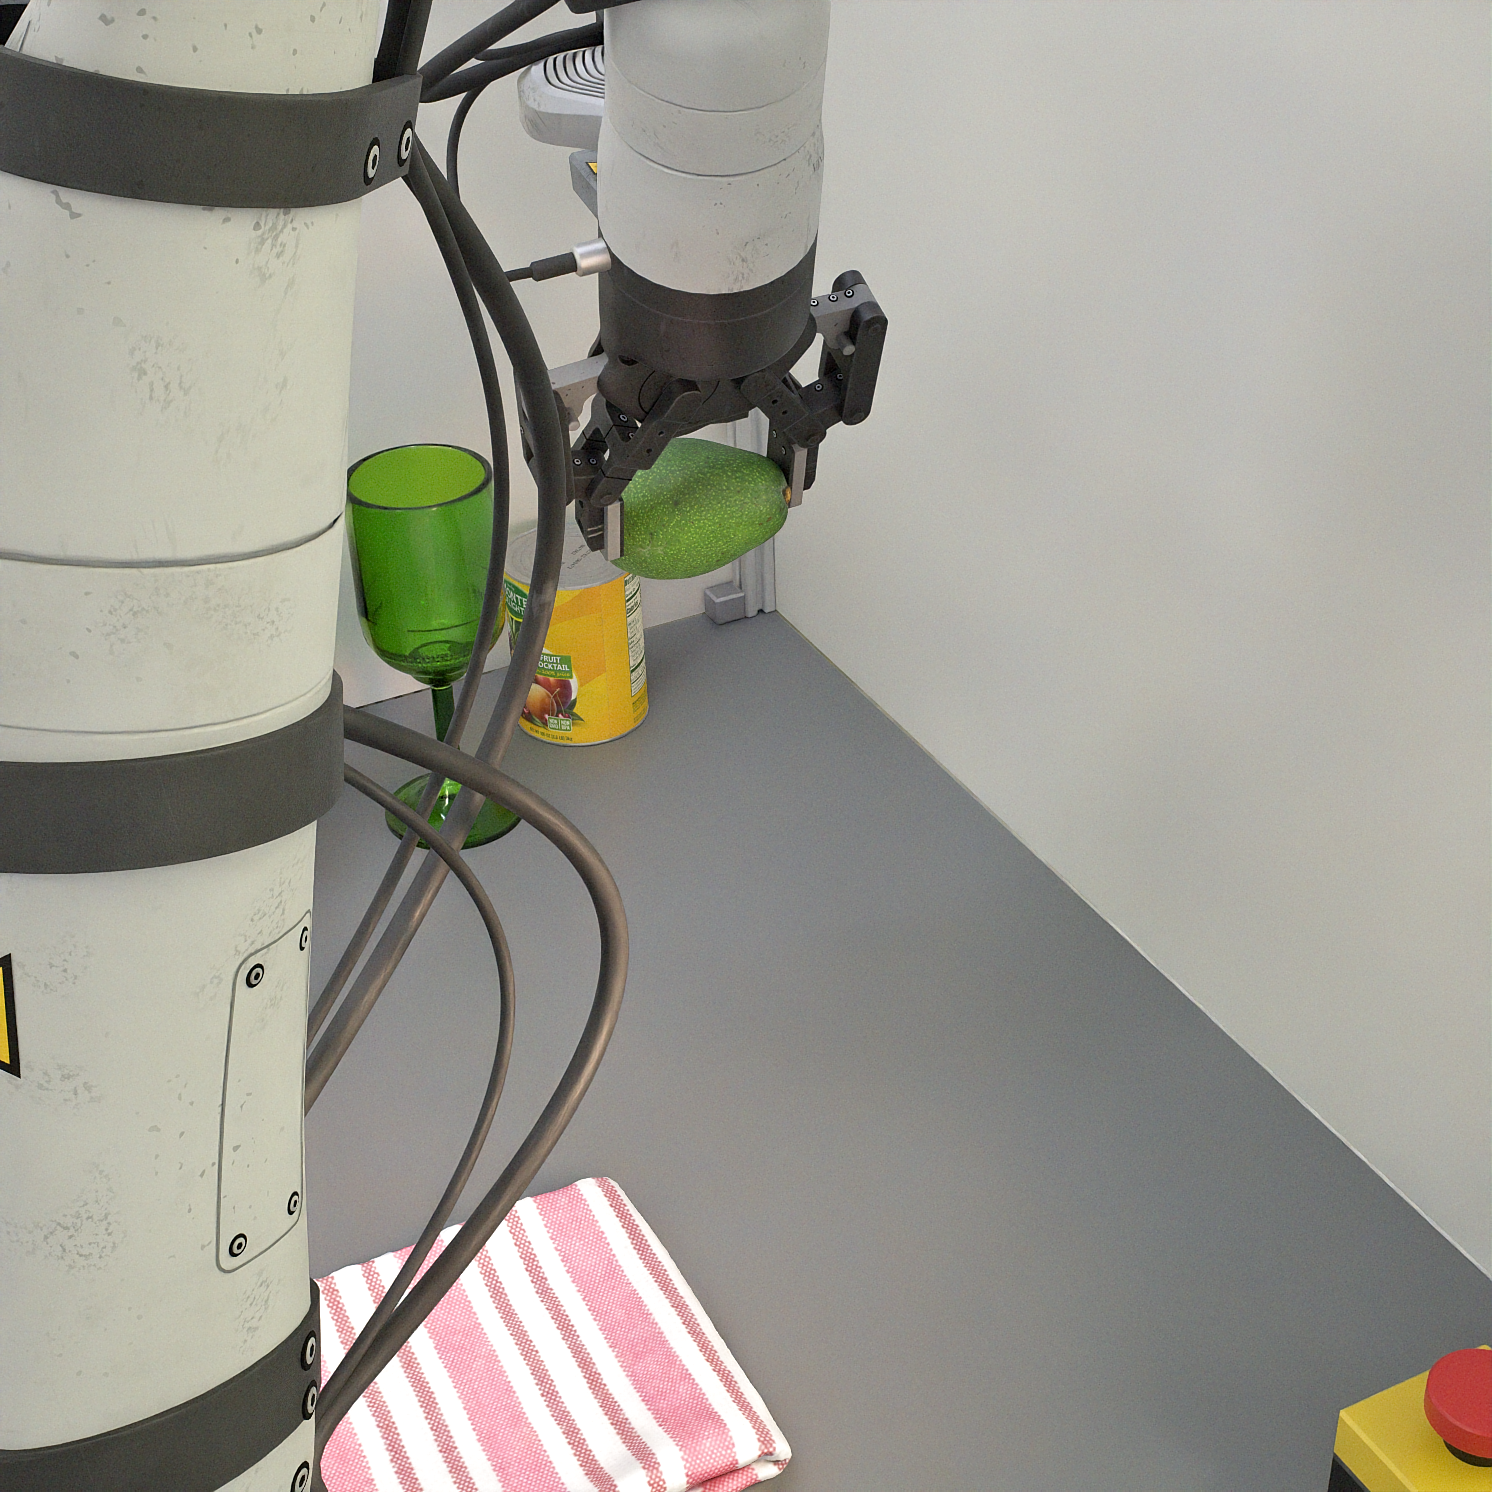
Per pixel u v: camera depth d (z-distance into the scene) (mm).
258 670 413
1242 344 940
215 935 429
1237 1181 1009
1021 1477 880
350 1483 874
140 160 364
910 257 1167
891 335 1207
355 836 1248
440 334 1269
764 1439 872
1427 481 861
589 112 798
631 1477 855
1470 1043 929
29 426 379
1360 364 878
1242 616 991
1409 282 841
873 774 1283
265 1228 470
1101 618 1095
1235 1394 910
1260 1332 937
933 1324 946
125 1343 449
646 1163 1030
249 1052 449
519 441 1322
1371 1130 1008
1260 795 1015
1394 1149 996
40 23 364
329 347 407
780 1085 1070
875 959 1146
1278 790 1002
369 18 398
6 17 408
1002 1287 961
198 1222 452
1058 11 993
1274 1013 1052
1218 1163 1019
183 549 393
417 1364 921
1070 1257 974
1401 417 865
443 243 462
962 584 1210
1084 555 1093
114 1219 439
